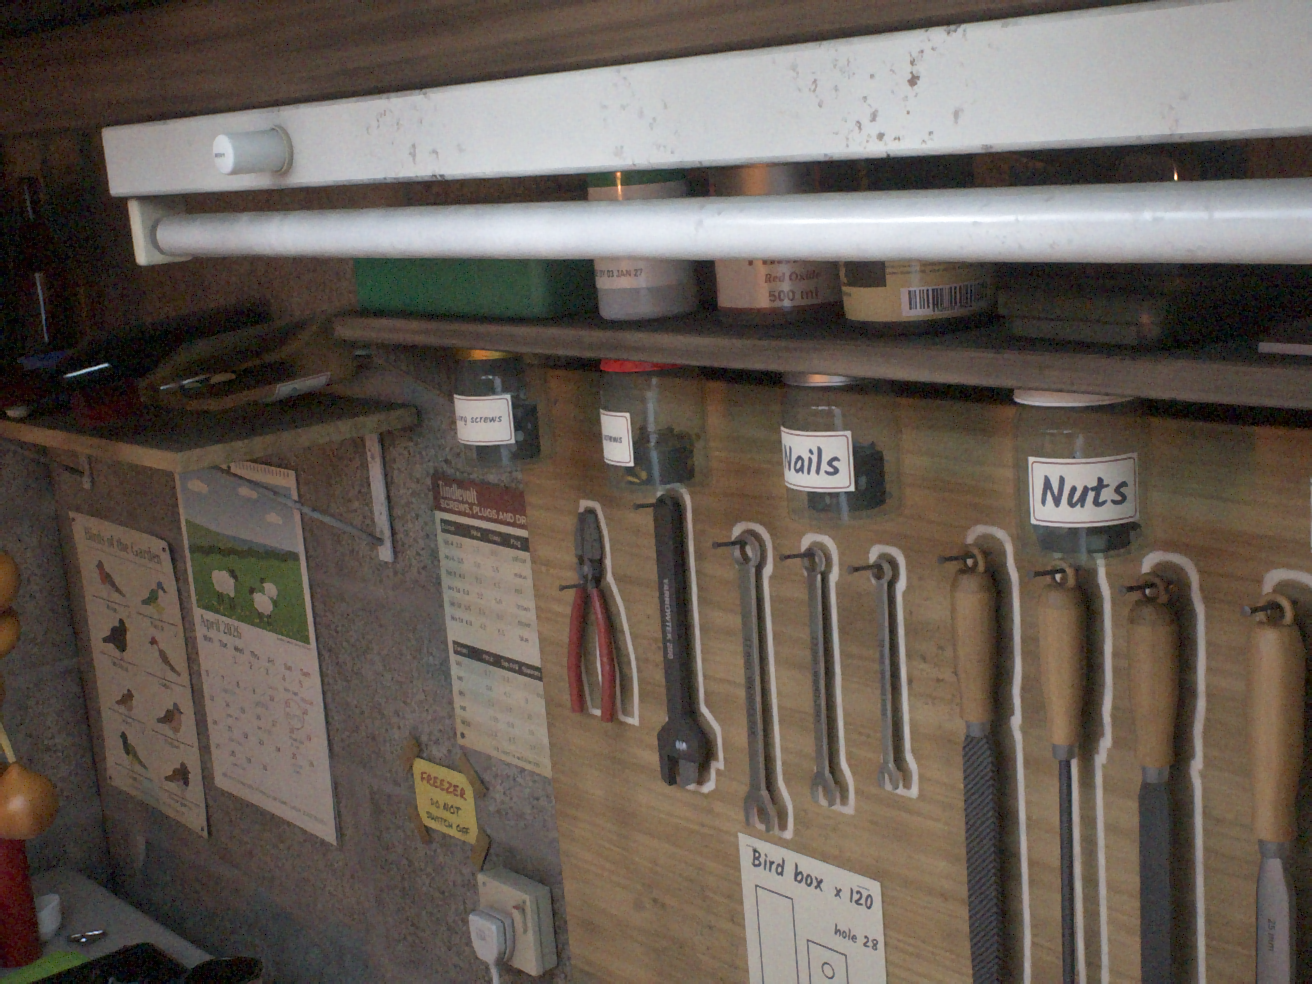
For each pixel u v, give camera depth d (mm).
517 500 1664
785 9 650
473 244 845
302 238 962
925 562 1217
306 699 2060
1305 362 804
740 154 676
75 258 2316
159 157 1036
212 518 2150
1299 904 1047
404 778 1932
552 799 1723
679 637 1409
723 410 1341
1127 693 1111
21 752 2534
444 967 1946
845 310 1038
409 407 1753
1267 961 1036
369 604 1915
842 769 1320
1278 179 540
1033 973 1216
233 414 1802
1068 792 1129
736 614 1376
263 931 2284
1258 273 1051
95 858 2624
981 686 1164
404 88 845
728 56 671
